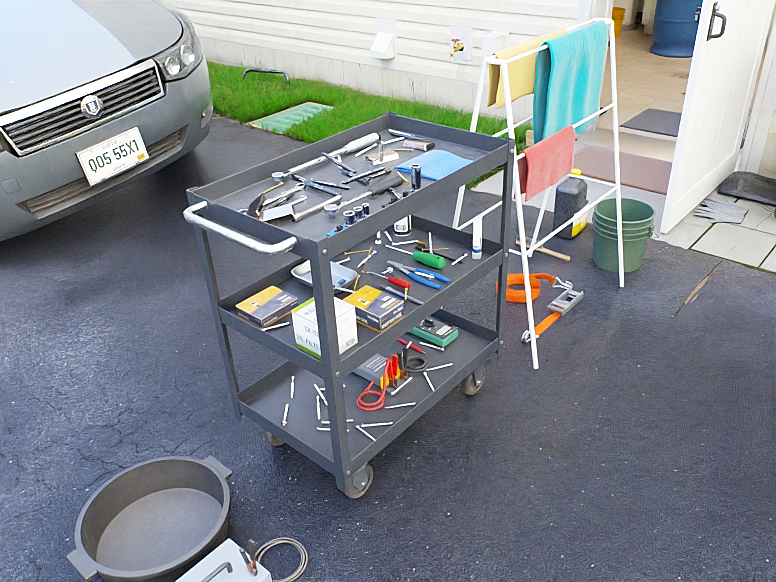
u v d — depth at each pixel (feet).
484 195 11.539
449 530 5.734
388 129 6.681
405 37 15.482
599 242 9.150
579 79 7.171
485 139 6.001
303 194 5.410
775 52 10.788
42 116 9.259
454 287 5.863
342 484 5.538
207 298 9.089
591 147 13.197
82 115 9.615
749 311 8.278
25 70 9.536
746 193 10.889
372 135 6.277
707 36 8.569
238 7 18.834
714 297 8.573
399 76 16.097
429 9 14.762
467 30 14.319
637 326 8.115
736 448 6.381
